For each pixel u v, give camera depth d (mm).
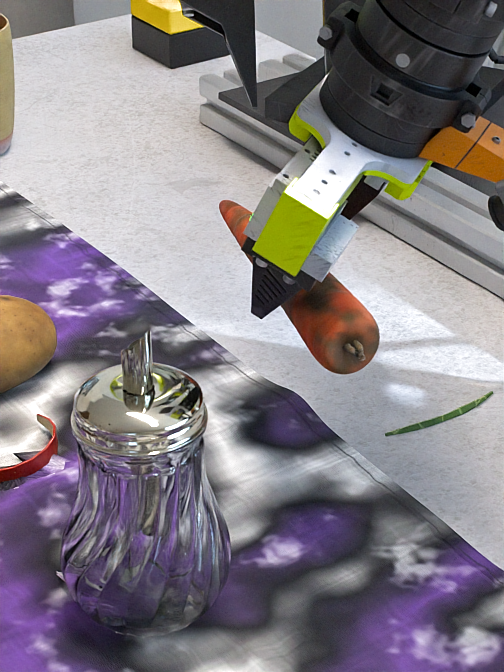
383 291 971
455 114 638
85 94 1268
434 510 770
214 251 1019
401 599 708
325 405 855
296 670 666
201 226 1052
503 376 881
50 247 1022
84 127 1206
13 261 1004
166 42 1310
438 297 964
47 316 868
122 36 1394
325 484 787
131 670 667
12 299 864
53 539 747
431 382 876
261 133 1154
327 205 600
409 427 830
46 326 860
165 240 1034
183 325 930
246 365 890
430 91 626
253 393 858
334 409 851
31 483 778
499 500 777
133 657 674
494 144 647
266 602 706
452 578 721
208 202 1086
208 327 931
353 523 758
